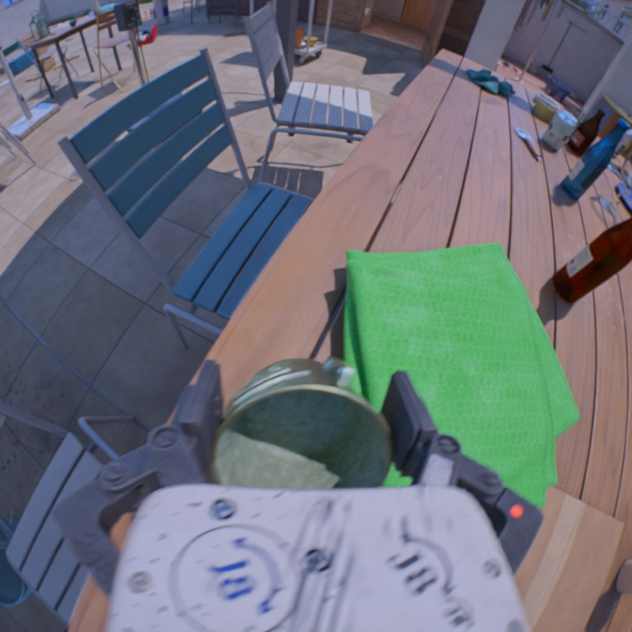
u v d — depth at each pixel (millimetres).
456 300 298
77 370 953
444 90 661
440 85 676
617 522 241
